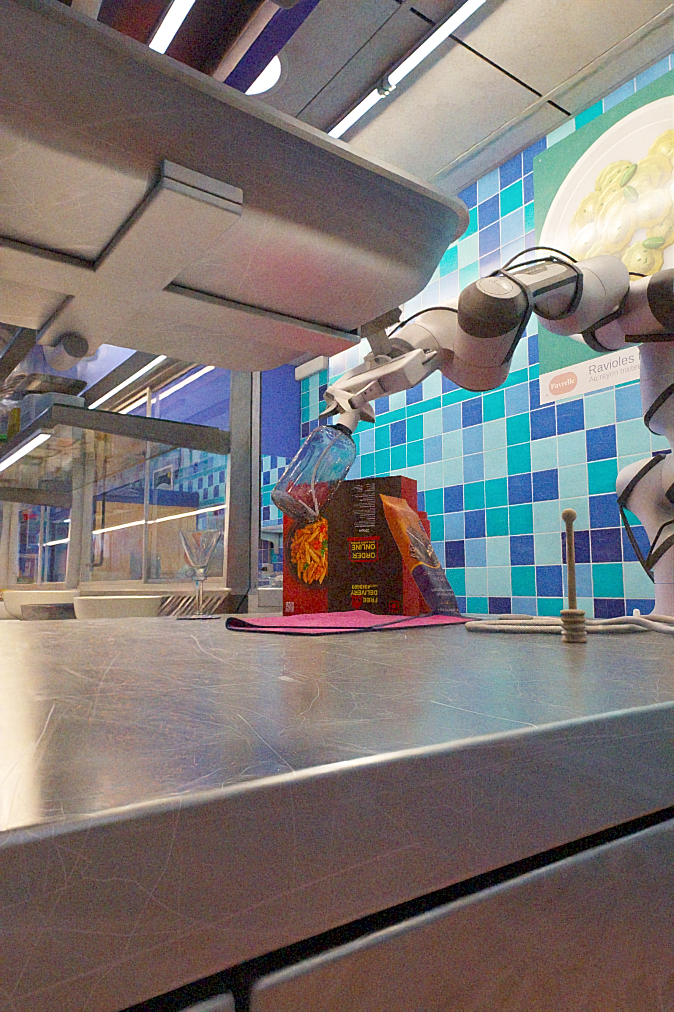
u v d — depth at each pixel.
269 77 2.133
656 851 0.262
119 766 0.178
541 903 0.221
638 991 0.247
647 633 0.665
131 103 0.301
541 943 0.220
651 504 1.295
